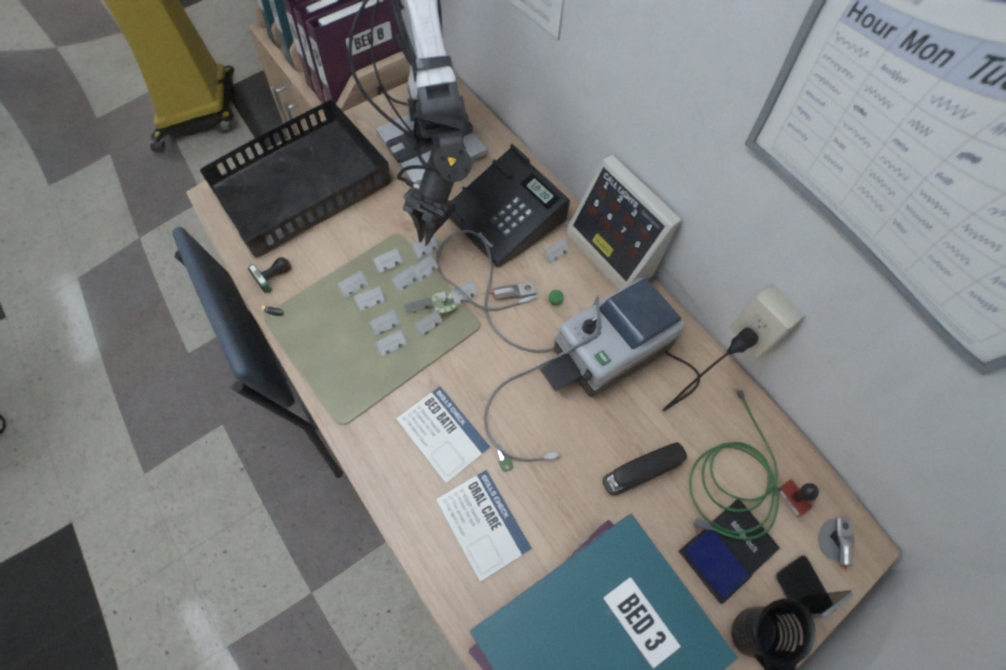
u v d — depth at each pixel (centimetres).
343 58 130.3
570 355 100.6
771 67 67.0
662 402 102.5
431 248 115.8
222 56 255.6
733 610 86.8
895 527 89.8
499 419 100.5
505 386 103.3
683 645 75.8
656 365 105.8
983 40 48.4
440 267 114.7
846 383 85.4
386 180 122.3
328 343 106.1
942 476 75.6
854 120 60.6
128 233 207.8
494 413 101.0
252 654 145.3
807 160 70.2
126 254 203.3
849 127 61.8
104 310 192.4
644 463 91.6
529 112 122.4
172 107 213.7
